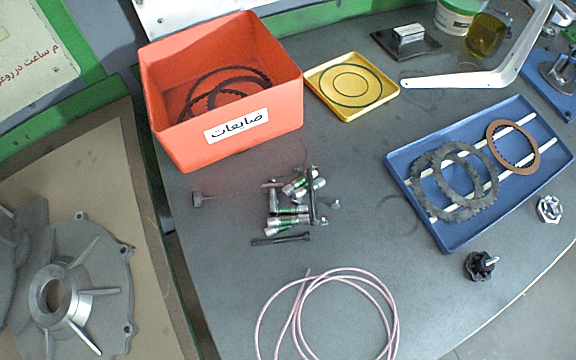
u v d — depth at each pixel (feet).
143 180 1.461
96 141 1.601
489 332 3.328
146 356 1.047
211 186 1.419
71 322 1.030
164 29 1.469
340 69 1.734
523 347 3.132
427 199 1.267
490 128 1.435
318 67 1.707
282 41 1.915
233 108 1.213
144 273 1.218
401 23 1.977
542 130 1.449
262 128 1.406
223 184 1.419
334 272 1.192
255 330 1.088
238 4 1.534
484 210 1.252
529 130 1.453
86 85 1.613
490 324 3.379
